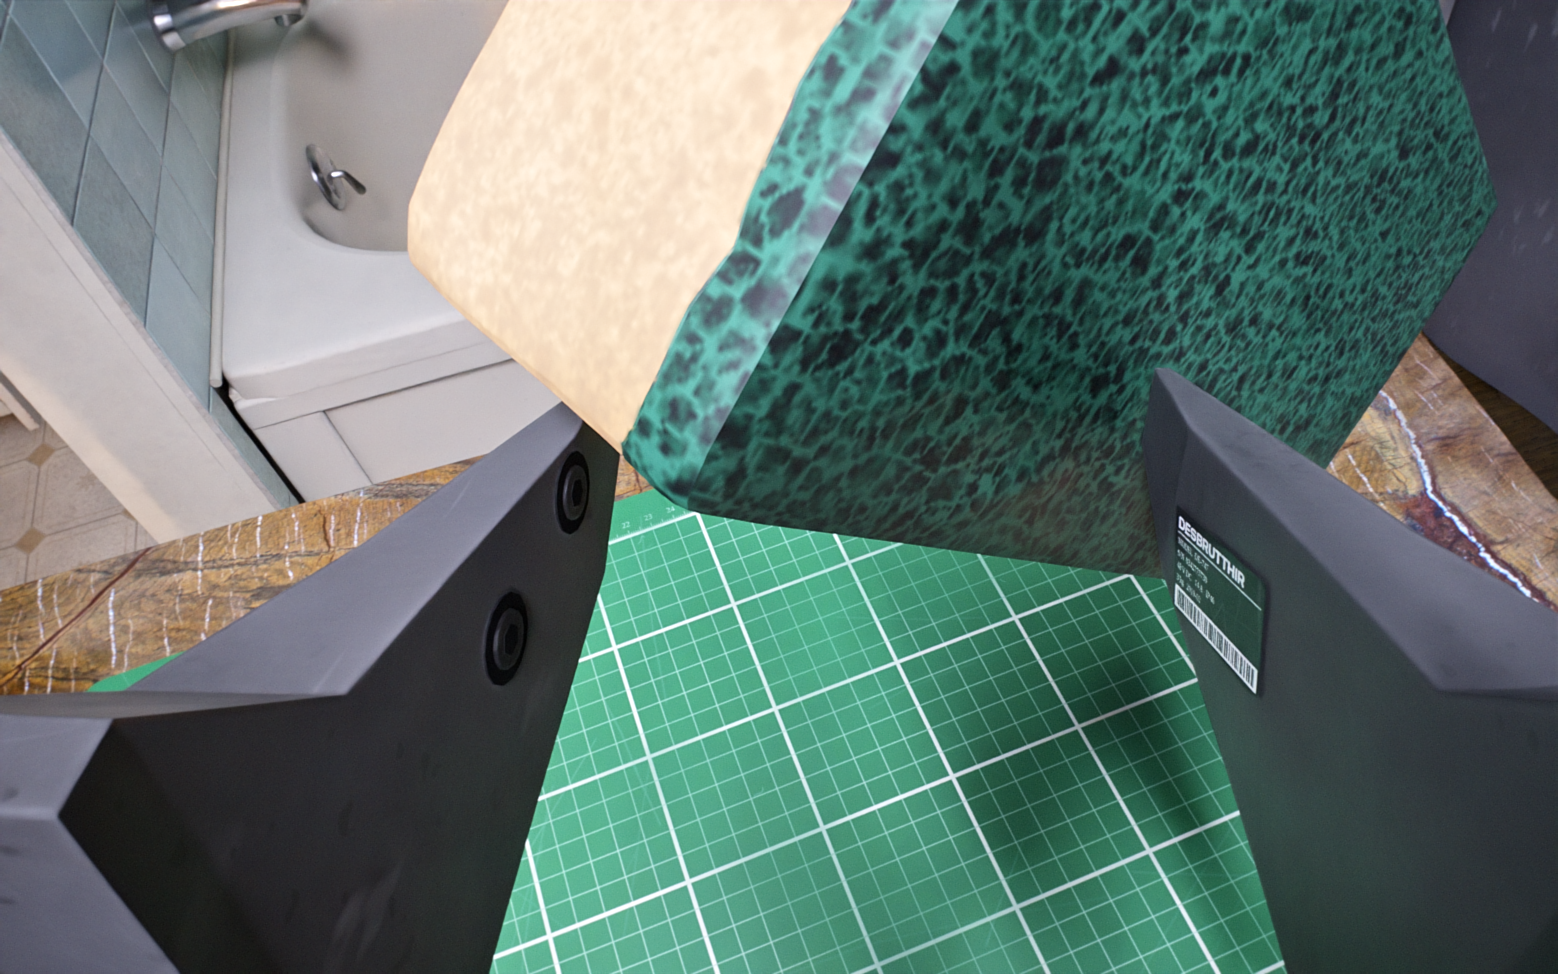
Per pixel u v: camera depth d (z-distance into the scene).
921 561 0.465
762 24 0.081
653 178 0.085
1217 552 0.104
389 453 1.182
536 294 0.092
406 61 1.512
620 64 0.088
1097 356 0.111
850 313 0.082
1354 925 0.086
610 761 0.425
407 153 1.566
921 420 0.096
